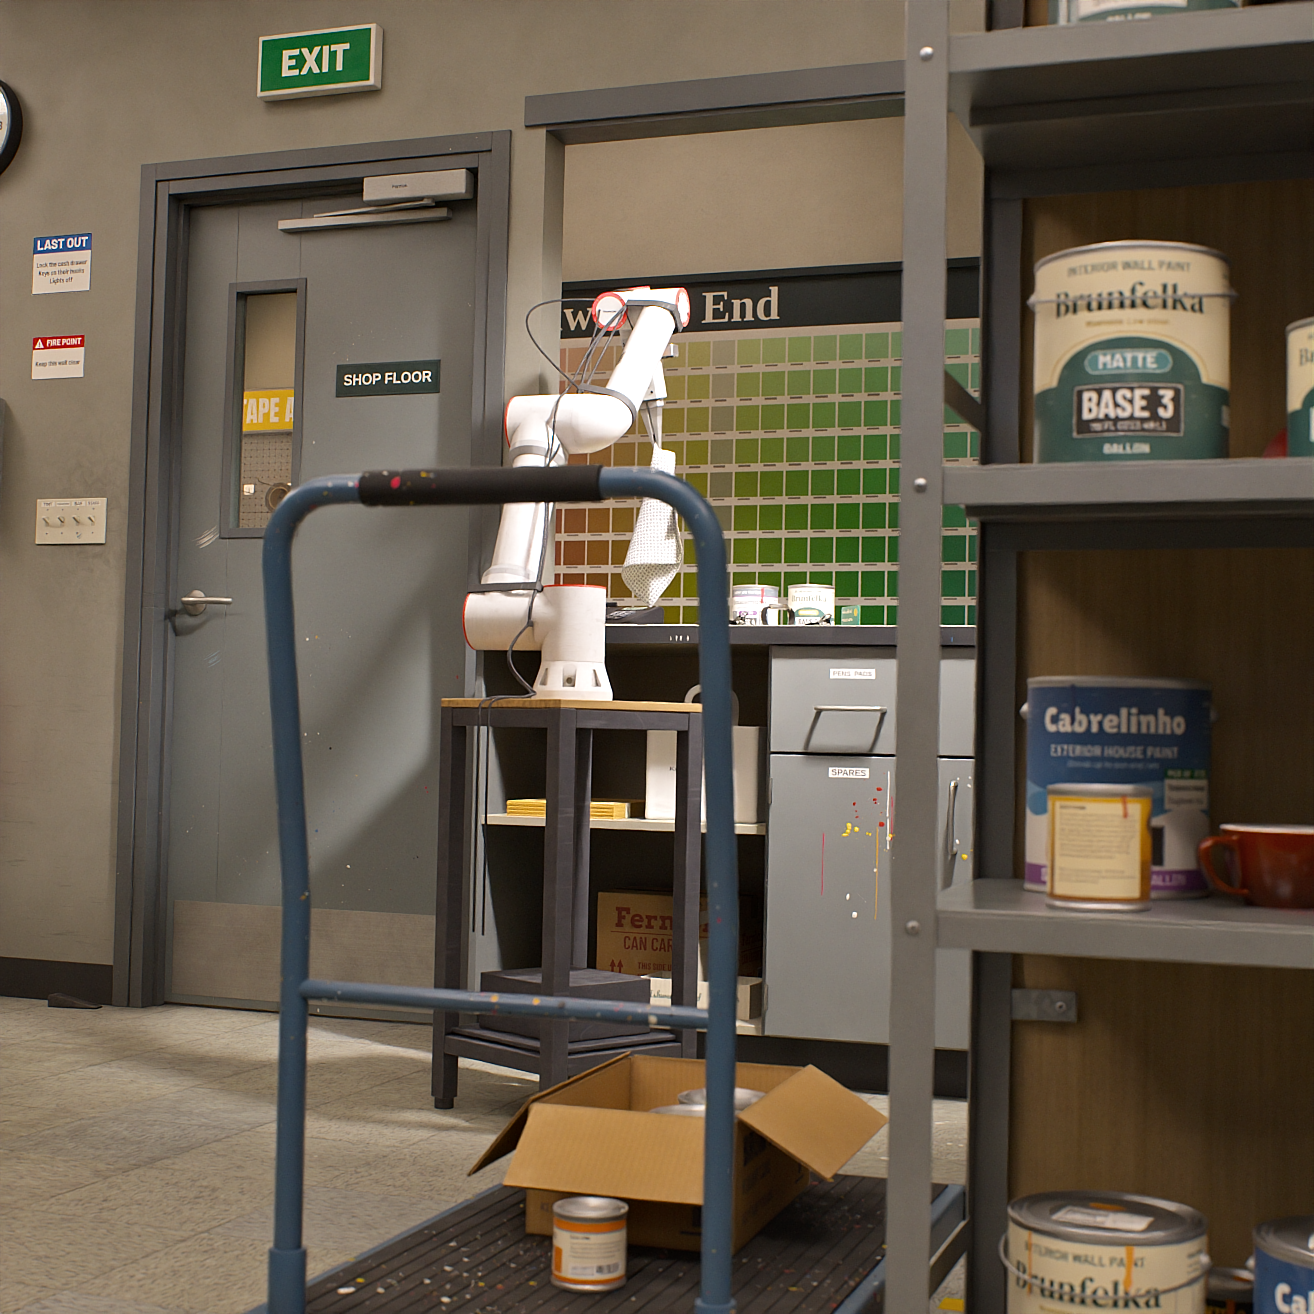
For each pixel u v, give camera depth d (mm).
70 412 4853
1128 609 1912
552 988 3301
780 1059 3881
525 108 4457
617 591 6449
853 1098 2248
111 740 4765
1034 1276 1595
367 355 4663
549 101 4438
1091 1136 1899
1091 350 1612
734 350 6352
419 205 4576
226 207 4817
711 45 4324
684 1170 1923
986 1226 1914
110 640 4780
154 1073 3821
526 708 3495
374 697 4612
